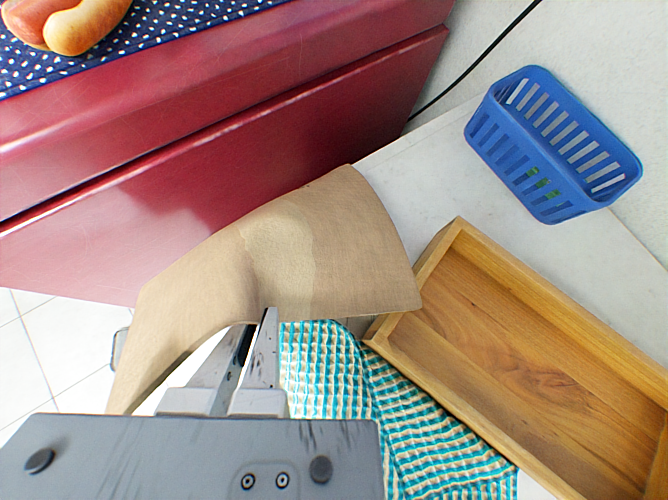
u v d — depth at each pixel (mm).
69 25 181
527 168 320
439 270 304
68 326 927
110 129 216
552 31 322
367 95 383
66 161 216
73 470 74
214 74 231
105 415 86
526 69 333
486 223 342
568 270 334
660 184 313
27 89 199
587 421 271
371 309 212
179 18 233
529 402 271
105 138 220
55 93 202
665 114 281
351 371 272
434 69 482
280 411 99
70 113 199
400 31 316
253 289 147
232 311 132
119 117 213
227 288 142
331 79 322
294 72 277
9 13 167
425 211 339
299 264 183
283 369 268
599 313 321
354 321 291
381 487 71
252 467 75
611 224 360
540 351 288
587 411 274
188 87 226
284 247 181
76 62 209
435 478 249
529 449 258
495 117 318
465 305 295
